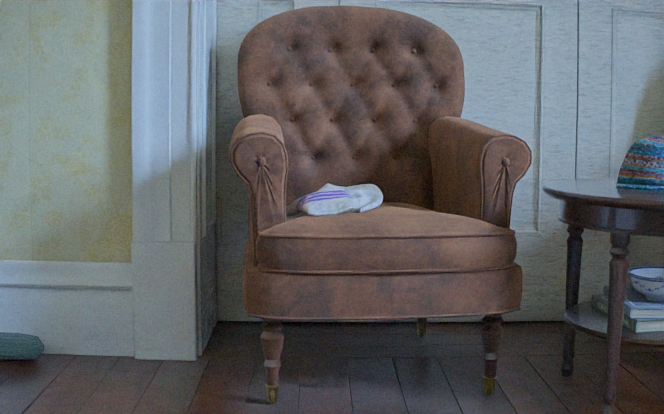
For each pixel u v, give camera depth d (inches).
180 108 85.34
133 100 83.98
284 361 87.21
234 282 101.85
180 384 79.15
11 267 86.98
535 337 96.35
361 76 92.00
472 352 90.59
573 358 81.52
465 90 100.16
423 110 91.85
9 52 85.00
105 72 85.39
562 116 100.12
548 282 102.26
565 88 99.76
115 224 87.07
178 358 86.61
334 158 90.29
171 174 86.01
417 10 99.10
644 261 102.23
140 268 85.56
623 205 65.51
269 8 98.90
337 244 69.54
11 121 85.78
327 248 69.46
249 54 89.91
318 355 89.46
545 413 71.64
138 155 84.58
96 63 85.27
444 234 70.57
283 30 91.04
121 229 87.13
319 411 72.63
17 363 83.57
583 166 100.87
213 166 97.36
